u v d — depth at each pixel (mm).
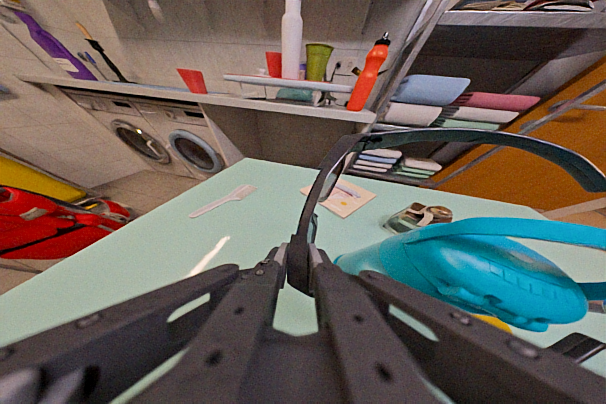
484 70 656
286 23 408
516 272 56
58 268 179
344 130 1053
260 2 632
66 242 611
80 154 1106
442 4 379
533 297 51
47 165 993
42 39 729
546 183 859
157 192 1247
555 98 573
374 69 443
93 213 723
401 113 632
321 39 700
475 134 74
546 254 263
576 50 473
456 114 614
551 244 285
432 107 601
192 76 582
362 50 696
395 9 579
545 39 427
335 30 665
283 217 284
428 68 694
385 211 327
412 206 251
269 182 389
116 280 173
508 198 1013
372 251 121
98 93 822
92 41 837
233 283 50
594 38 397
